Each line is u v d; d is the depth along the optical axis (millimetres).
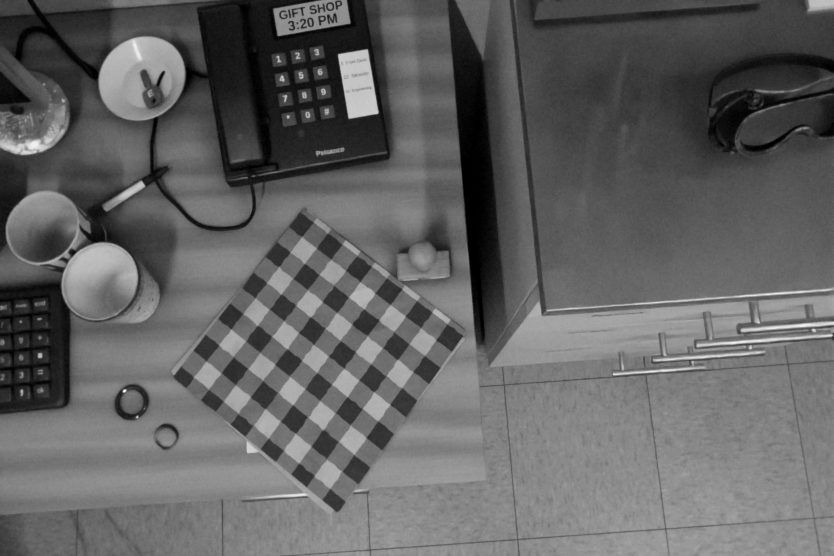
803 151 718
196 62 929
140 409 839
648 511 1504
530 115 732
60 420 838
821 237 699
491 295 1276
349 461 819
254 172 859
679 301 690
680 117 728
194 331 856
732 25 748
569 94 736
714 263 696
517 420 1549
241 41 836
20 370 830
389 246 873
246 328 853
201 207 888
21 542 1521
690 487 1512
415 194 885
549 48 747
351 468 817
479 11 1020
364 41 872
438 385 836
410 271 848
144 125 913
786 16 749
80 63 867
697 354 1084
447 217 878
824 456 1519
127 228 885
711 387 1554
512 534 1501
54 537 1522
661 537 1493
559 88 738
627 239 703
